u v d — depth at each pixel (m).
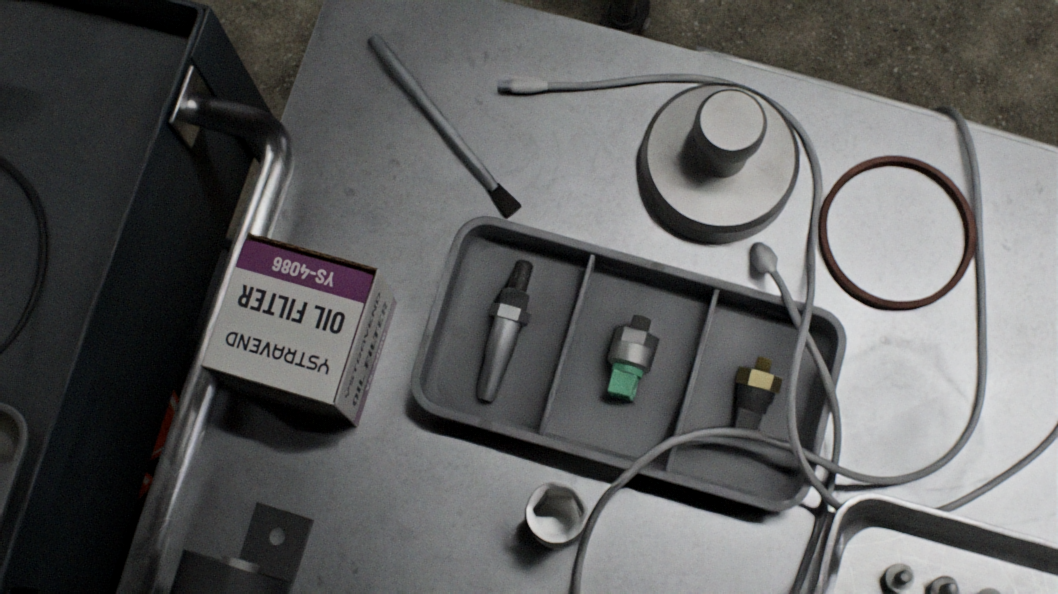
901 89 1.838
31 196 0.931
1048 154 0.918
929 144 0.921
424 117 0.932
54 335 0.915
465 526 0.874
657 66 0.937
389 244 0.914
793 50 1.853
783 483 0.873
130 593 0.847
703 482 0.847
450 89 0.936
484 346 0.895
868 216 0.911
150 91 0.950
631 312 0.898
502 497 0.877
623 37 0.942
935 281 0.901
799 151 0.922
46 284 0.923
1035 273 0.901
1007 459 0.876
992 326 0.894
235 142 1.060
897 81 1.841
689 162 0.891
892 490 0.873
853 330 0.895
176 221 0.982
